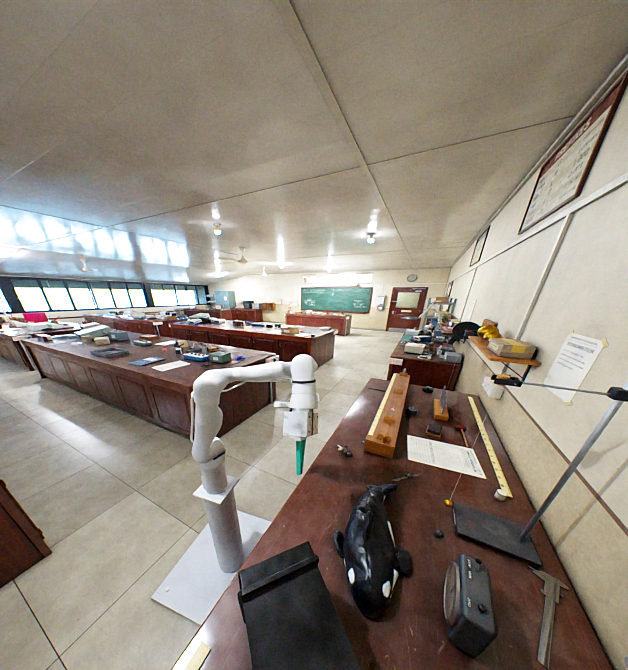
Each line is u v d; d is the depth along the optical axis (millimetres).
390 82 987
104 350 2863
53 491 1662
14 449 2099
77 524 1427
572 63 900
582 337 784
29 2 725
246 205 2384
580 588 583
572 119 1180
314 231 3354
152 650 928
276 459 2001
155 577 1165
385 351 5830
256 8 735
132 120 1218
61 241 4167
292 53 872
